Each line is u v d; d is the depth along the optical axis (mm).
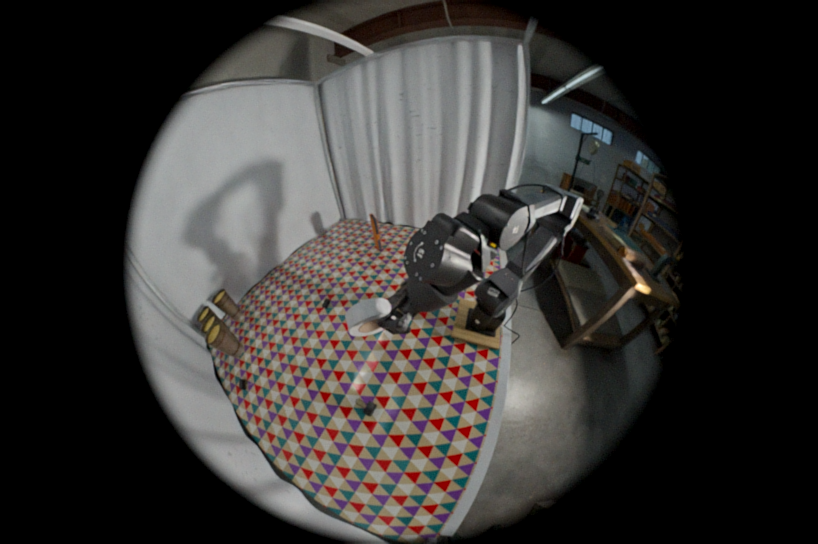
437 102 453
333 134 695
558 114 1561
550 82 909
